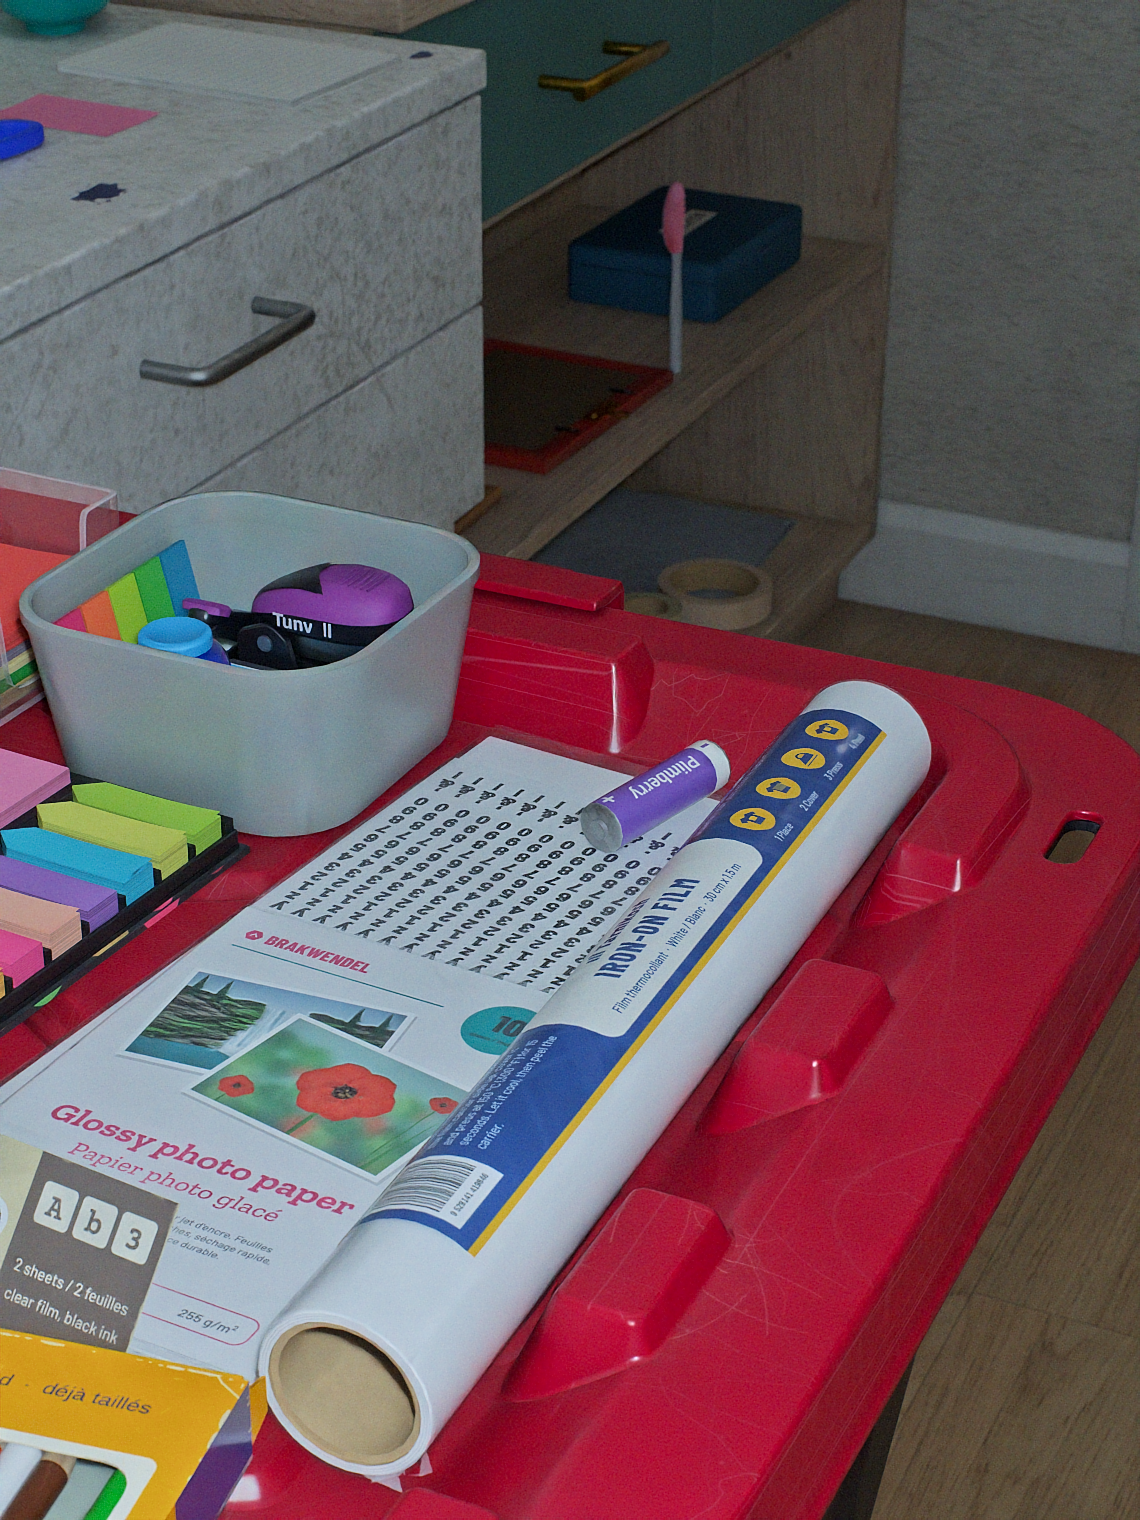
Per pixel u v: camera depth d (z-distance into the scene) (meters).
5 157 1.392
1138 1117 1.993
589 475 2.084
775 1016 0.674
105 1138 0.653
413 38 1.650
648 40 1.952
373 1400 0.577
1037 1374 1.753
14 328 1.238
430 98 1.542
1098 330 2.544
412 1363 0.546
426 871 0.769
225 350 1.405
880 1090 0.661
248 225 1.402
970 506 2.667
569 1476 0.547
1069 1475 1.674
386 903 0.756
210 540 0.867
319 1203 0.632
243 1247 0.618
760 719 0.840
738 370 2.291
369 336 1.537
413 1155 0.648
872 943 0.738
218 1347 0.589
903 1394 0.857
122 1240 0.590
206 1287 0.606
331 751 0.776
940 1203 0.634
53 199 1.340
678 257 2.228
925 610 2.715
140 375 1.340
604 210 2.647
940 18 2.487
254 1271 0.610
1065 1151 1.957
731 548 2.629
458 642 0.823
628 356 2.305
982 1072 0.668
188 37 1.593
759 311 2.403
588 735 0.845
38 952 0.714
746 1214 0.620
